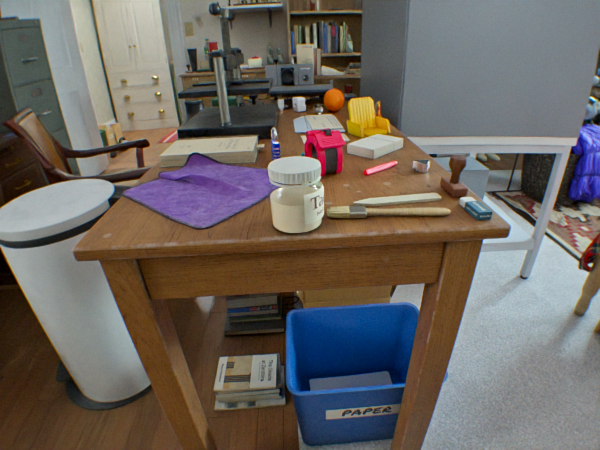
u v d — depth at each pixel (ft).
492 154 10.747
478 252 1.768
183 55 9.426
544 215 4.775
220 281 1.787
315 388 3.736
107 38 13.916
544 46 3.589
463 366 3.977
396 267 1.814
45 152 4.189
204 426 2.591
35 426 3.305
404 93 3.842
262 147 2.700
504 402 3.519
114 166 11.121
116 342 3.310
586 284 4.360
